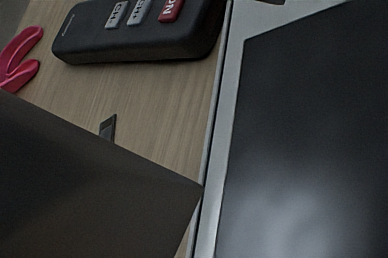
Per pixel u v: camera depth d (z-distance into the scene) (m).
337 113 0.188
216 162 0.219
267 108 0.214
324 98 0.196
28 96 0.453
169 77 0.317
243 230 0.194
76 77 0.403
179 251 0.249
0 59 0.504
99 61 0.376
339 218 0.169
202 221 0.210
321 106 0.195
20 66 0.471
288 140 0.199
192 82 0.300
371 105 0.180
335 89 0.194
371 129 0.176
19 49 0.495
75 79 0.402
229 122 0.224
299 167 0.190
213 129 0.232
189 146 0.277
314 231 0.173
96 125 0.350
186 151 0.277
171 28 0.299
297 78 0.209
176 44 0.294
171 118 0.298
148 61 0.341
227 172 0.213
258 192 0.198
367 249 0.157
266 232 0.187
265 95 0.218
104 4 0.376
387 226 0.156
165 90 0.314
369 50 0.190
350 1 0.208
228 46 0.247
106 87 0.363
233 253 0.193
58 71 0.431
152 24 0.315
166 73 0.321
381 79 0.181
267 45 0.230
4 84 0.465
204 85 0.291
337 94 0.192
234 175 0.210
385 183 0.163
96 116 0.355
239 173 0.208
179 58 0.311
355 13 0.203
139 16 0.324
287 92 0.210
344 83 0.192
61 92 0.409
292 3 0.230
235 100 0.228
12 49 0.507
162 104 0.310
